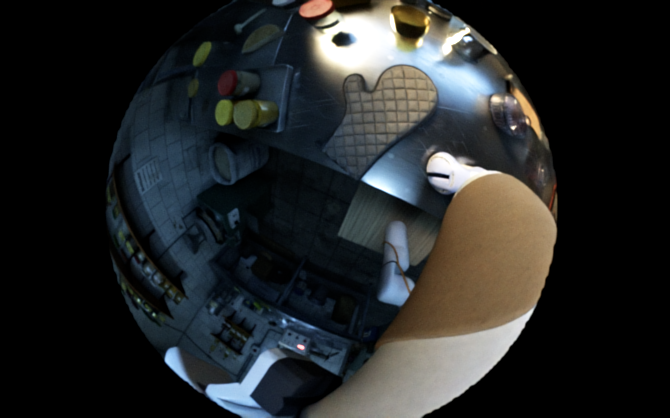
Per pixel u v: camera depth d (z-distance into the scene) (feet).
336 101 1.011
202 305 4.889
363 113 0.930
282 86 1.029
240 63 0.950
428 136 0.930
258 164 4.355
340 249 6.115
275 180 5.298
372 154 1.066
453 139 0.862
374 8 0.427
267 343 4.873
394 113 0.865
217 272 5.398
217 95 1.207
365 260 6.022
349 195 4.724
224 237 3.629
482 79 0.471
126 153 0.777
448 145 0.901
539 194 0.514
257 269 6.904
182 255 3.553
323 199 5.103
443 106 0.769
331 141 1.115
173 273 3.120
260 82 1.027
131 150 0.942
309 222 5.858
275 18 0.602
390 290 1.193
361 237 2.339
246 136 1.402
